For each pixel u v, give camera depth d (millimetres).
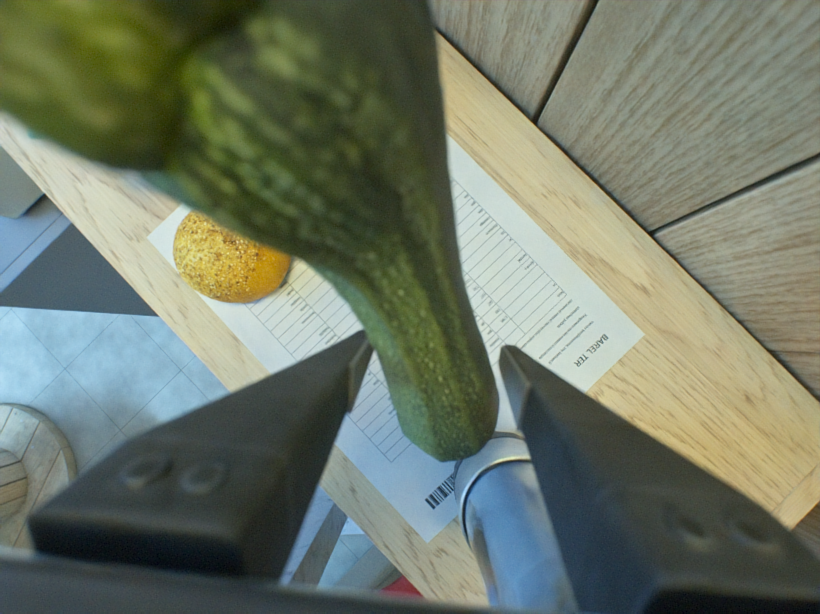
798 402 243
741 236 197
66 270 615
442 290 64
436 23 260
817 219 160
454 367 84
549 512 61
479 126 255
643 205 238
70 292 656
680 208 216
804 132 140
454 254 63
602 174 246
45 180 260
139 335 1270
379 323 69
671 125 181
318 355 82
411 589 725
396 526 246
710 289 248
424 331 71
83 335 1274
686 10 140
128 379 1265
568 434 58
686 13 141
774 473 242
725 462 243
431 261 56
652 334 247
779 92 137
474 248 252
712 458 243
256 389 62
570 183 252
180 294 255
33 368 1274
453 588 244
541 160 253
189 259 220
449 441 114
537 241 251
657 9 147
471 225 252
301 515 54
